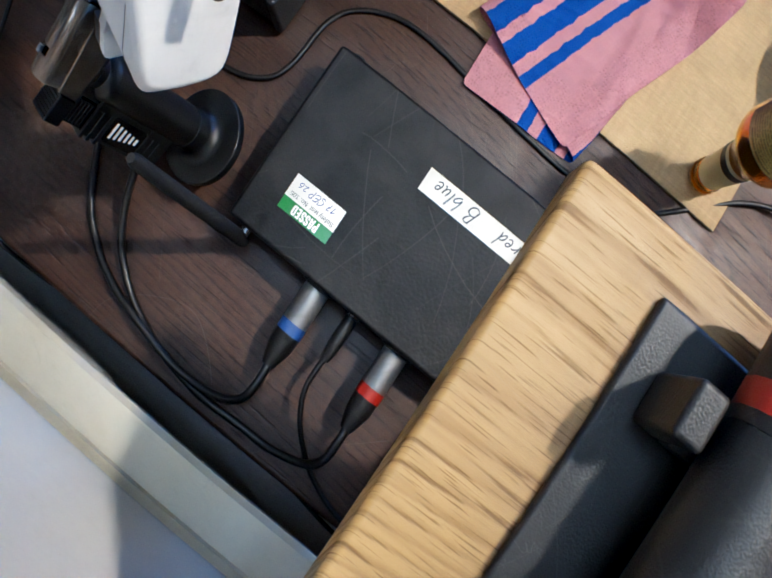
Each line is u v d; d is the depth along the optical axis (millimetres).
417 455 200
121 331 500
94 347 597
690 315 202
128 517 380
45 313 575
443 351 459
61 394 418
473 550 199
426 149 463
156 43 250
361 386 470
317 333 500
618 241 202
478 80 502
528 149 505
